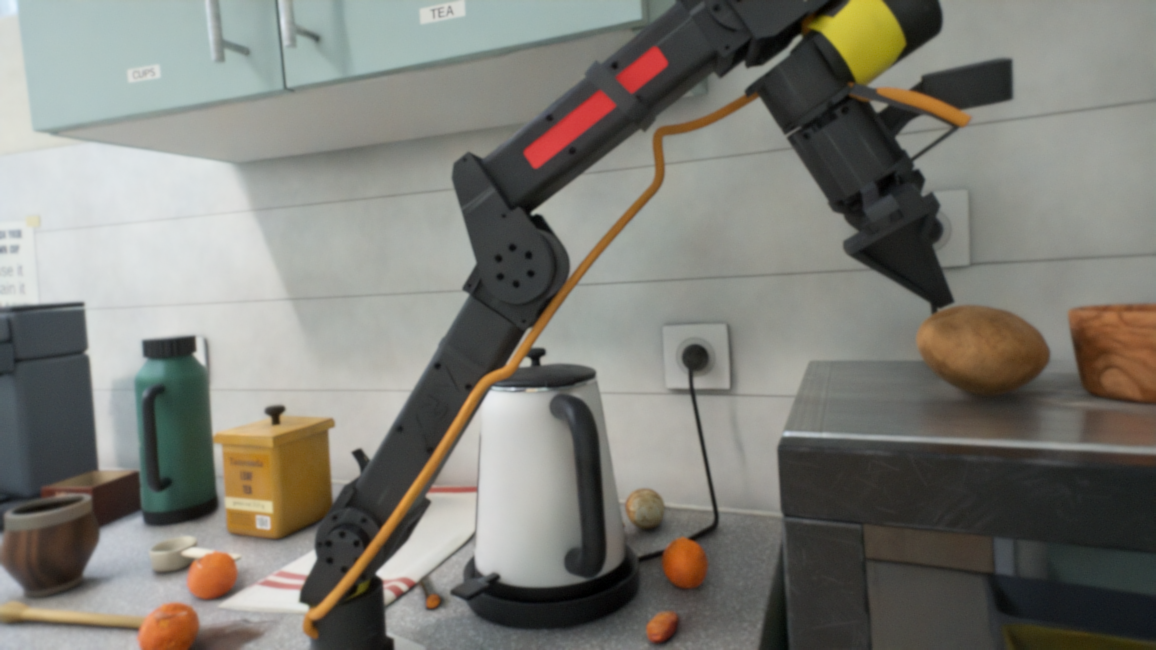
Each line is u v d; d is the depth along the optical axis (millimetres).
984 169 784
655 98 512
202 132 951
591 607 651
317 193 1133
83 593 806
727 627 632
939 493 399
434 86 777
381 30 714
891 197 440
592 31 635
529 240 516
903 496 406
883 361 720
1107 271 750
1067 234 760
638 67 512
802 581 430
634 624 645
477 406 577
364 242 1104
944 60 792
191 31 809
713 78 885
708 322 906
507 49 671
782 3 480
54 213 1364
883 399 538
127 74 850
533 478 660
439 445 541
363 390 1122
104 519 1030
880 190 513
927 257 487
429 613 689
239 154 1116
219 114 858
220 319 1227
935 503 400
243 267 1201
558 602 644
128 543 951
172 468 1008
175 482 1009
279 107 836
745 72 871
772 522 870
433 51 693
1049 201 764
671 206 915
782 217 864
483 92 813
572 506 662
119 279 1312
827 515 422
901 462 405
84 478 1093
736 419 900
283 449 919
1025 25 764
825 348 855
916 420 468
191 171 1230
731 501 909
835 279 846
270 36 768
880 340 832
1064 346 767
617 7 621
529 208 557
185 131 941
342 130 976
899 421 468
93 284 1338
